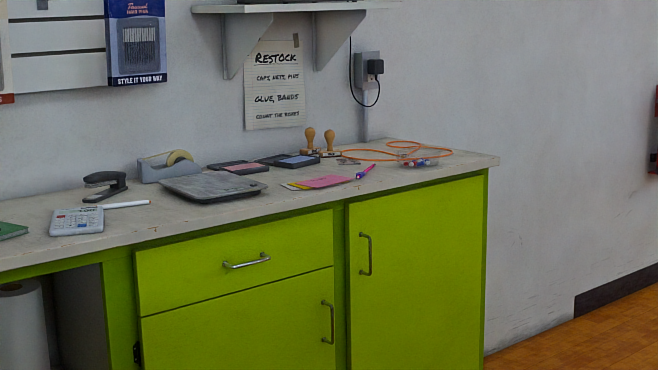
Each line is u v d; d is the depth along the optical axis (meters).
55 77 1.858
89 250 1.520
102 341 1.733
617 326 3.323
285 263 1.845
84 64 1.897
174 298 1.676
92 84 1.917
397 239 2.058
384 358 2.100
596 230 3.418
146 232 1.589
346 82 2.430
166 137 2.086
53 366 1.976
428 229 2.124
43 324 1.732
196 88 2.117
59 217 1.614
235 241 1.749
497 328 3.095
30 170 1.878
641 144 3.534
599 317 3.421
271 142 2.295
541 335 3.255
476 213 2.235
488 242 2.975
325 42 2.296
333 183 1.912
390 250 2.049
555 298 3.308
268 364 1.862
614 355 3.055
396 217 2.043
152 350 1.663
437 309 2.199
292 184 1.921
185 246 1.673
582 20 3.118
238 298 1.778
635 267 3.674
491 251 2.995
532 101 3.003
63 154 1.922
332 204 1.930
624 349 3.105
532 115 3.016
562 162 3.184
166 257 1.649
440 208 2.140
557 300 3.320
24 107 1.846
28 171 1.876
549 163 3.131
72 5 1.855
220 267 1.736
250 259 1.782
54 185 1.921
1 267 1.420
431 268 2.156
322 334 1.951
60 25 1.846
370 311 2.040
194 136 2.137
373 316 2.049
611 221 3.481
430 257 2.147
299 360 1.919
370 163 2.170
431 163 2.154
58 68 1.859
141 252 1.612
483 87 2.819
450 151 2.316
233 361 1.798
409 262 2.099
